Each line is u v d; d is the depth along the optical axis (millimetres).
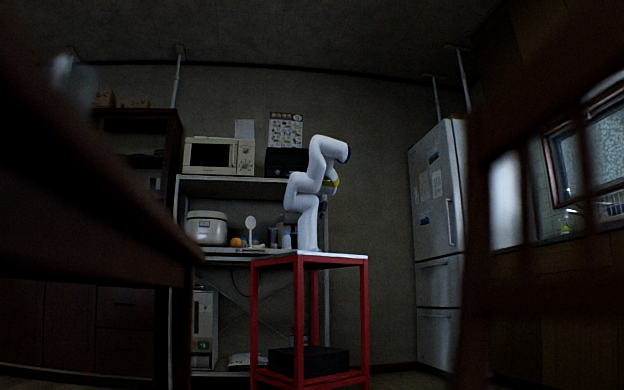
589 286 202
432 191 2468
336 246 2676
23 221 222
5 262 205
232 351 2396
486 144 375
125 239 462
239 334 2429
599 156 1857
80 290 1906
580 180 228
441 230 2330
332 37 2562
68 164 240
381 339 2577
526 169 303
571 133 241
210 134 2707
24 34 138
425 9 2224
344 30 2482
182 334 926
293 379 1479
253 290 1768
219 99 2782
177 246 681
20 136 189
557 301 232
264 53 2748
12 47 130
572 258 1404
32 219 234
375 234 2745
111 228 408
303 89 2918
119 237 437
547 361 1485
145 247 564
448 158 2260
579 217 226
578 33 226
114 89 2661
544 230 2213
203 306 2016
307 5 2232
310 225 1765
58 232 276
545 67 271
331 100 2937
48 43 2354
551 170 2182
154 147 2601
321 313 2552
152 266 610
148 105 2435
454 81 3078
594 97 225
